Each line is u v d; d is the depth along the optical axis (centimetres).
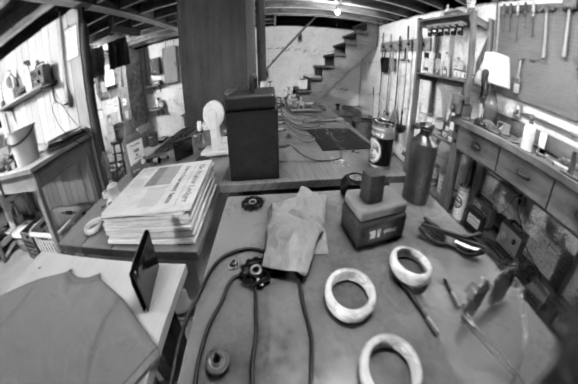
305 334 23.6
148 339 26.3
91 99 139.2
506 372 14.5
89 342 22.8
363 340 22.5
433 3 185.7
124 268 37.8
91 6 118.1
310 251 32.1
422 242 35.5
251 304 27.0
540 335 15.6
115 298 30.9
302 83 390.2
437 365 18.3
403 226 36.1
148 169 66.3
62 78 125.6
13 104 108.3
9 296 22.1
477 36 147.9
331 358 21.1
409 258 32.4
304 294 28.4
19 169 84.0
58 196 165.0
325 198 44.8
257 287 29.4
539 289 74.1
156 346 25.9
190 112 154.7
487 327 19.9
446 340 20.4
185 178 59.5
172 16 265.6
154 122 457.3
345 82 472.7
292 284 29.8
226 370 19.8
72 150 127.8
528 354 14.7
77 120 142.7
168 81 420.4
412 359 18.5
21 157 84.5
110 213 43.7
